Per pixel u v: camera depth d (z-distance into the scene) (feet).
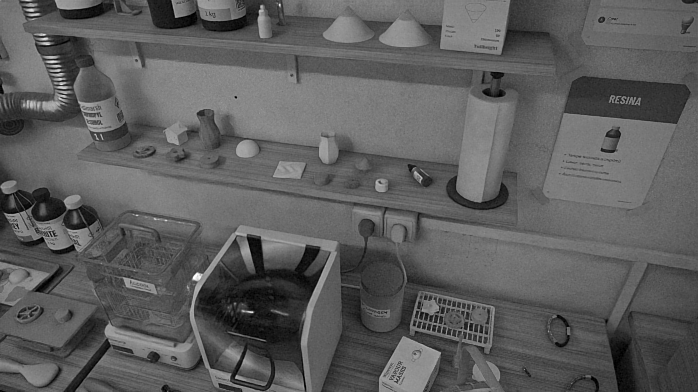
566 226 3.765
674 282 3.799
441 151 3.673
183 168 3.712
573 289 4.109
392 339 3.937
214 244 5.031
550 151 3.438
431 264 4.378
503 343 3.889
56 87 3.910
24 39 4.120
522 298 4.324
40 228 4.629
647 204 3.463
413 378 3.372
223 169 3.692
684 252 3.622
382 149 3.804
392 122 3.641
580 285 4.064
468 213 3.219
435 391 3.558
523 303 4.356
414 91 3.449
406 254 4.389
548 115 3.290
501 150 3.056
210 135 3.849
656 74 2.962
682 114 3.056
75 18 3.343
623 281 3.923
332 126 3.803
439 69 3.306
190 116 4.126
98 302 4.306
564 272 4.030
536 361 3.750
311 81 3.622
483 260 4.188
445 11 2.634
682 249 3.612
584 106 3.174
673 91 2.981
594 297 4.099
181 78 3.921
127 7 3.426
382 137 3.740
